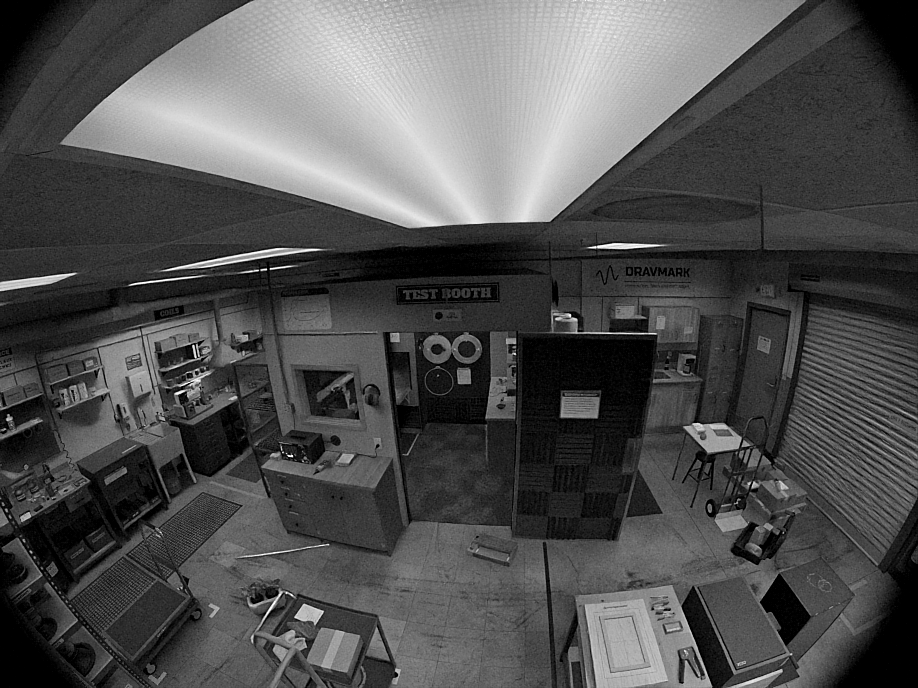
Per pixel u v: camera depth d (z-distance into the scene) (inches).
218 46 4.87
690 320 165.62
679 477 131.89
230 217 25.05
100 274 45.33
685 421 168.06
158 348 136.14
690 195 22.90
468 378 205.77
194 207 18.99
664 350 183.06
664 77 7.00
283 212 27.36
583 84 8.25
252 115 8.65
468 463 167.52
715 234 50.20
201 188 15.51
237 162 12.53
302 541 109.80
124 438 108.97
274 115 9.05
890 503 47.73
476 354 201.03
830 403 87.02
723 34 4.43
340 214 32.51
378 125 11.41
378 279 112.32
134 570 74.93
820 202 16.56
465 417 211.15
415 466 166.40
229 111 7.96
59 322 78.37
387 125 11.50
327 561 100.98
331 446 118.76
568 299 186.86
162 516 107.94
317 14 4.78
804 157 9.91
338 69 7.12
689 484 125.17
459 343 201.12
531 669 60.19
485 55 7.03
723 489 115.31
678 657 36.13
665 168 16.76
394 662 59.01
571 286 185.01
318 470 103.61
